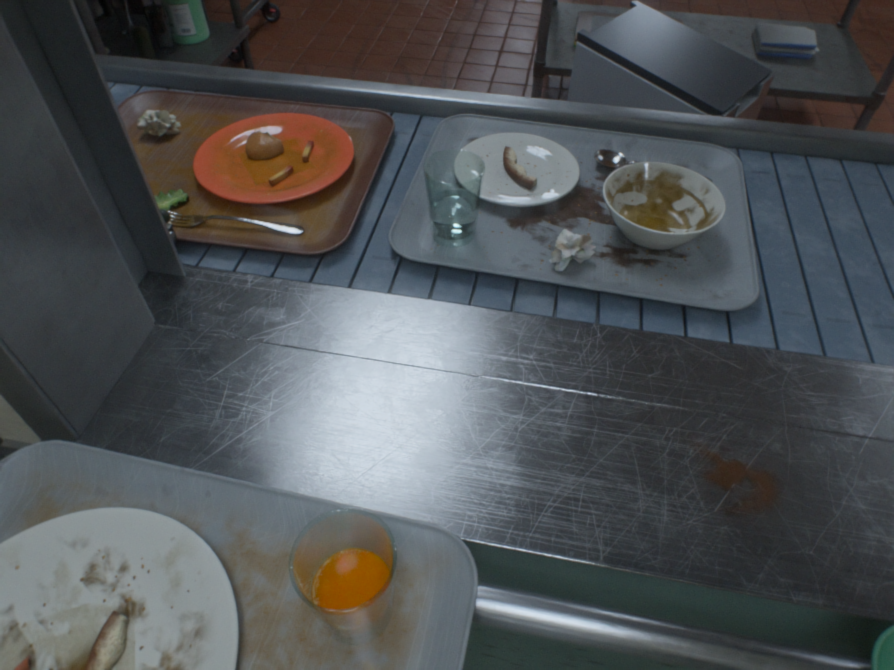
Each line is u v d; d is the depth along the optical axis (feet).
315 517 1.811
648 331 2.340
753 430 2.054
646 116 3.210
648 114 3.224
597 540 1.807
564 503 1.882
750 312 2.427
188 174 3.005
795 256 2.642
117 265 2.089
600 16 8.996
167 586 1.673
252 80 3.464
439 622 1.640
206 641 1.566
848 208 2.860
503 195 2.827
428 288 2.510
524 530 1.826
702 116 3.212
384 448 2.006
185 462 1.970
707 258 2.618
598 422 2.073
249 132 3.169
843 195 2.925
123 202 2.279
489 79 9.775
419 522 1.773
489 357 2.255
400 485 1.920
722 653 1.614
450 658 1.557
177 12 8.454
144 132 3.229
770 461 1.978
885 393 2.154
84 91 1.952
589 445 2.015
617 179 2.709
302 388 2.161
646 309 2.437
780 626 2.010
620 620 1.663
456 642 1.577
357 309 2.410
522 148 3.099
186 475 1.878
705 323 2.389
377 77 9.811
